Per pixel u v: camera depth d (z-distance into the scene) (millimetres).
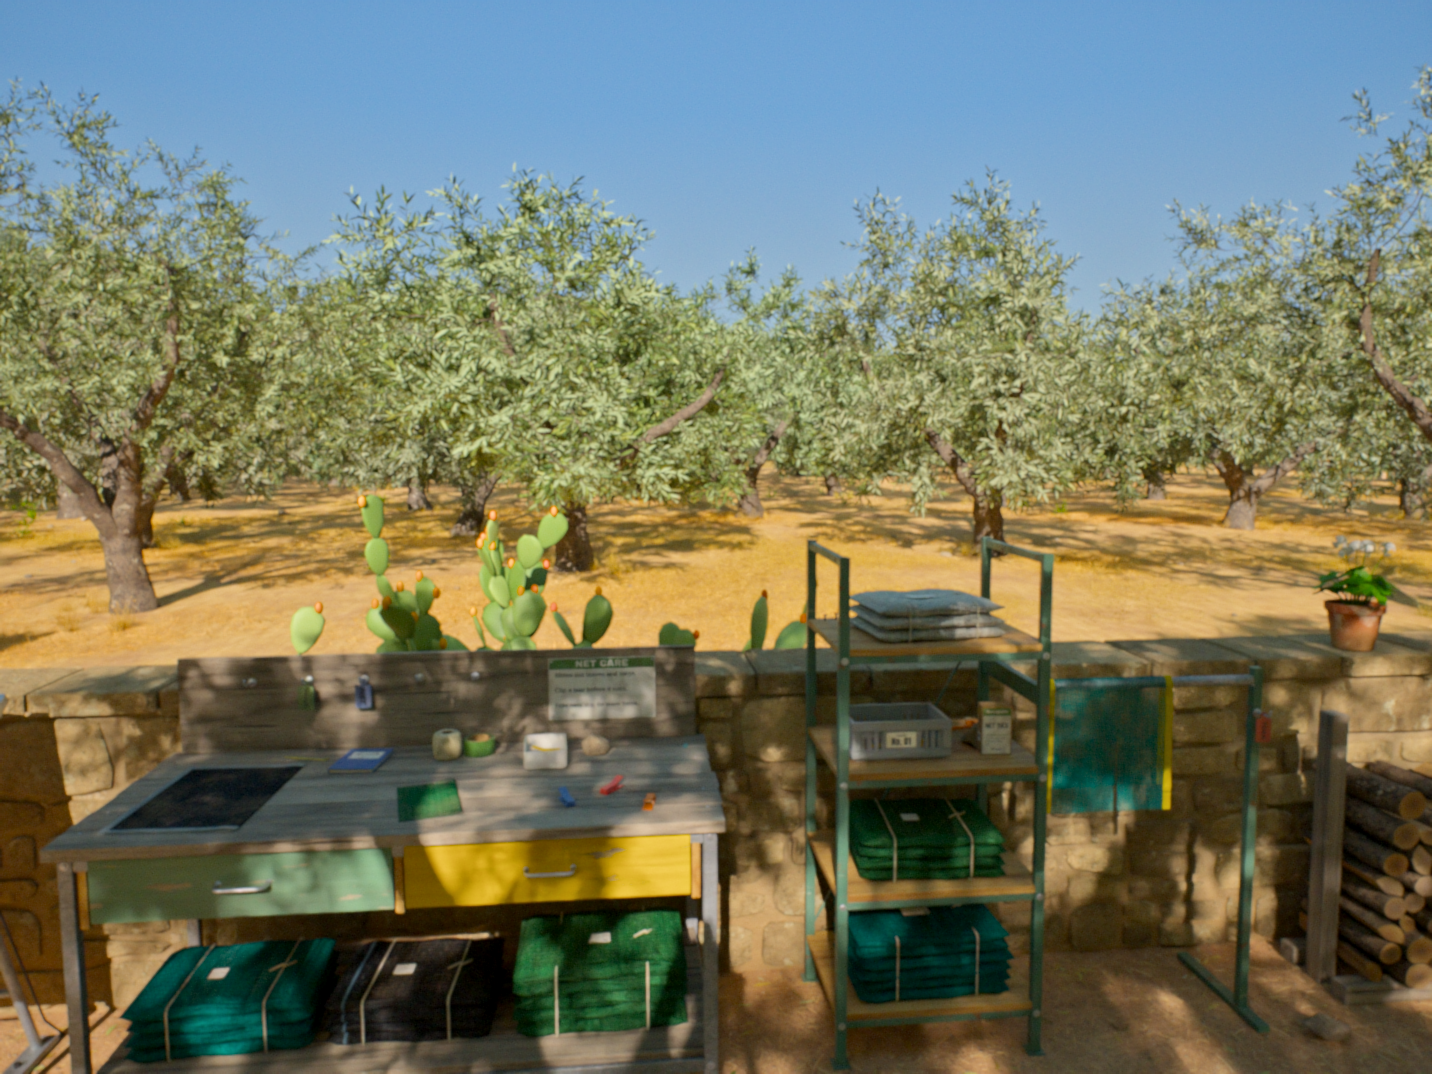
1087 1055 2968
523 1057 2605
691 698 3254
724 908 3395
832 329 14620
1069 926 3548
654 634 9224
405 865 2493
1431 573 13579
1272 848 3596
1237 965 3177
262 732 3119
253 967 2762
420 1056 2611
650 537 17987
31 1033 2949
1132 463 15365
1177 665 3475
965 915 3083
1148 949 3581
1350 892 3320
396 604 5068
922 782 2864
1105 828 3513
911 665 3440
